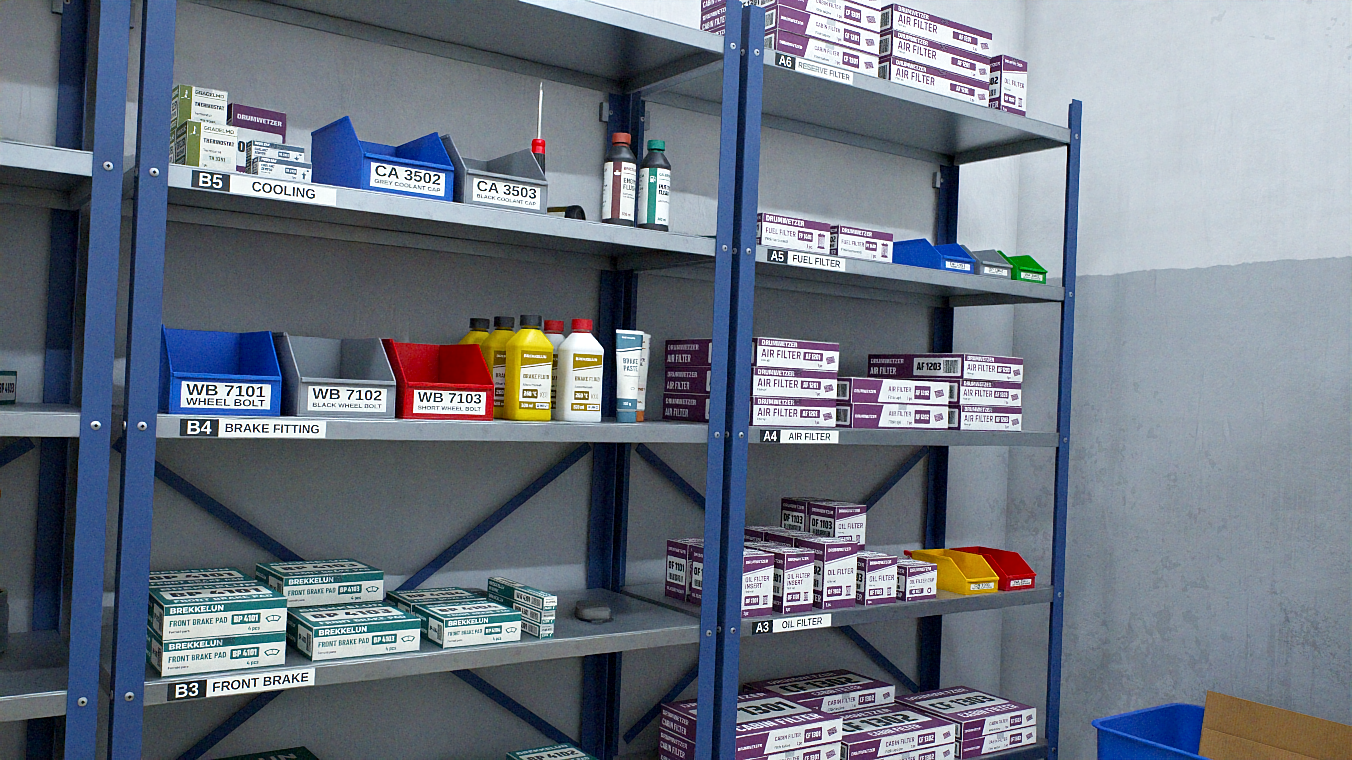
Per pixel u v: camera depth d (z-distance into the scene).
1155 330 2.836
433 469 2.206
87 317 1.487
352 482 2.115
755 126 2.122
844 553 2.290
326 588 1.849
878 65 2.382
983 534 3.130
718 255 2.077
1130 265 2.900
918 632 2.988
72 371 1.803
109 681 1.566
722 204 2.080
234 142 1.607
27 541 1.814
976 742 2.529
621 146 2.021
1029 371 3.139
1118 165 2.940
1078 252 3.027
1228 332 2.683
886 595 2.358
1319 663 2.486
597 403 1.980
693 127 2.550
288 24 2.036
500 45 2.188
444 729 2.227
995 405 2.550
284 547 2.023
